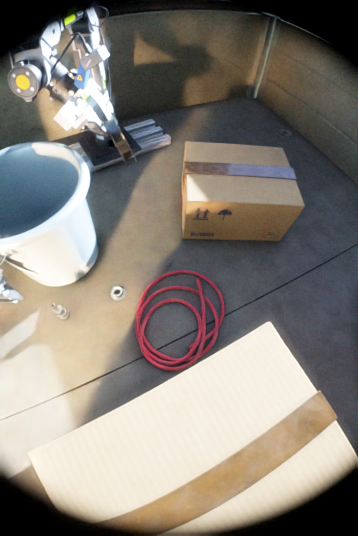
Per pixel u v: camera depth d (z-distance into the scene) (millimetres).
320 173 872
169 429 297
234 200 568
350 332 583
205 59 901
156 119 997
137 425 298
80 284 625
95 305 599
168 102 1005
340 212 780
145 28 712
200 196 571
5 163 493
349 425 477
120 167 842
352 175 861
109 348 551
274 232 671
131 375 525
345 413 490
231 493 259
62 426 468
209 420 303
